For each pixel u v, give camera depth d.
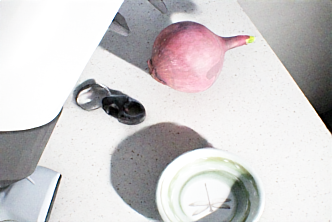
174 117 0.644
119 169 0.611
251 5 1.133
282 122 0.641
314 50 1.347
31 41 0.208
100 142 0.627
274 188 0.599
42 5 0.206
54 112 0.237
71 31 0.218
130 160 0.616
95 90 0.663
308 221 0.580
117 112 0.647
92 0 0.219
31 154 0.232
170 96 0.659
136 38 0.703
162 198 0.572
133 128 0.637
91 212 0.585
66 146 0.625
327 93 1.529
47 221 0.567
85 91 0.662
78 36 0.223
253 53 0.691
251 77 0.673
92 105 0.652
